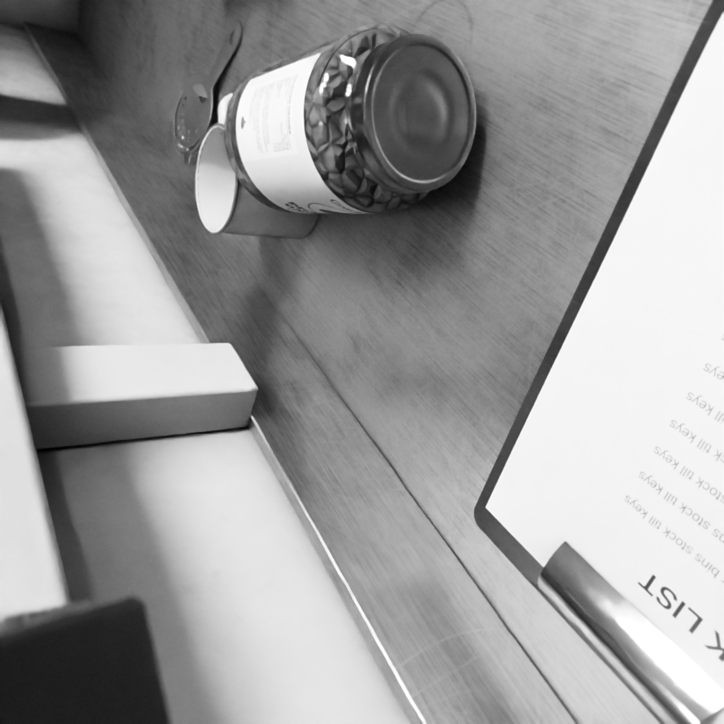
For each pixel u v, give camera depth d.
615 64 0.320
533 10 0.359
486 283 0.399
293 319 0.605
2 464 0.286
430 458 0.452
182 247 0.670
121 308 0.567
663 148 0.298
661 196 0.300
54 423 0.400
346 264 0.526
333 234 0.539
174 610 0.351
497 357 0.394
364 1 0.486
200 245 0.688
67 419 0.403
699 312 0.288
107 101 0.974
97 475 0.409
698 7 0.287
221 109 0.535
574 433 0.346
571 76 0.341
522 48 0.366
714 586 0.290
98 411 0.411
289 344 0.585
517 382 0.382
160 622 0.343
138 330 0.549
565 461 0.352
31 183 0.705
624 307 0.318
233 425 0.480
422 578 0.409
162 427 0.446
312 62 0.366
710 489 0.289
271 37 0.608
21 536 0.261
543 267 0.362
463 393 0.421
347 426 0.513
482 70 0.392
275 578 0.389
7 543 0.256
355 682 0.352
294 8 0.570
